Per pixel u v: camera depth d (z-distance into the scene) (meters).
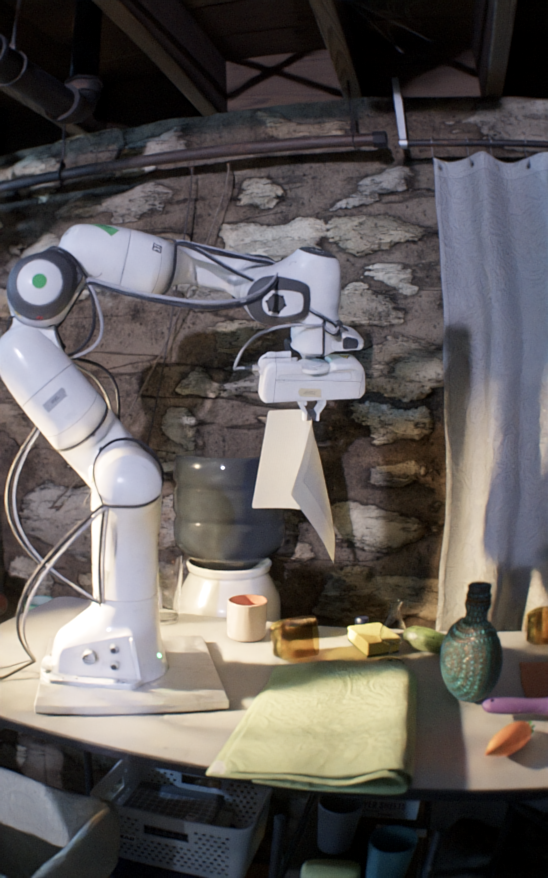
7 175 1.981
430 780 0.669
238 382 1.714
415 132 1.518
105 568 1.013
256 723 0.863
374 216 1.566
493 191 1.319
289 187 1.654
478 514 1.408
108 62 1.821
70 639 1.010
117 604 1.009
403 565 1.560
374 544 1.577
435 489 1.536
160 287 1.054
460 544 1.441
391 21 1.492
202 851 0.982
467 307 1.419
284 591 1.688
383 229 1.553
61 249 0.968
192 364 1.774
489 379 1.335
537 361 1.337
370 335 1.592
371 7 1.433
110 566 1.008
